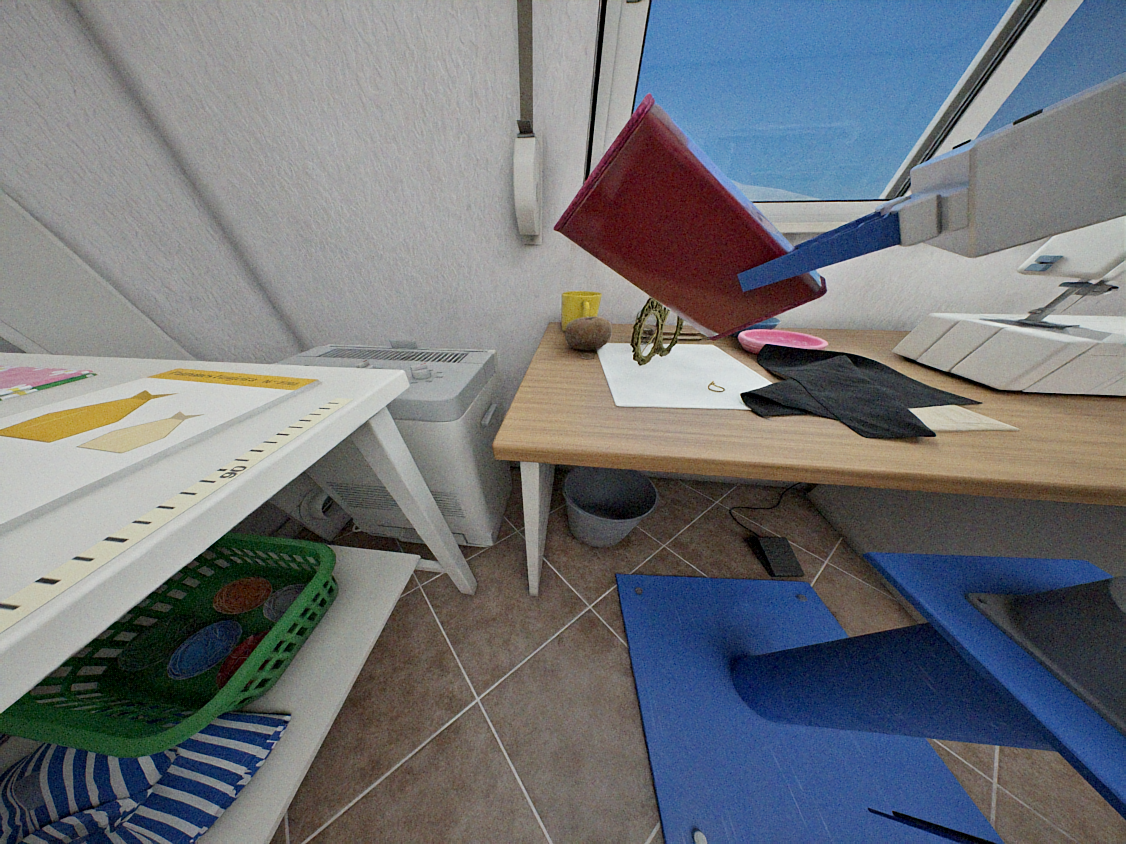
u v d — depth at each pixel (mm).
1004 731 263
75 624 105
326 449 208
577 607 734
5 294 398
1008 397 351
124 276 526
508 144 506
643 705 569
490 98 469
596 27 408
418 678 614
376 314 775
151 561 123
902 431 277
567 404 337
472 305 726
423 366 484
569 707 575
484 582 788
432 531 470
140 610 496
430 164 537
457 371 518
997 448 263
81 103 463
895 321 641
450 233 616
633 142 156
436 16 417
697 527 941
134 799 339
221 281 668
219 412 210
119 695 430
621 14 417
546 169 524
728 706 568
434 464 547
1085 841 445
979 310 607
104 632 526
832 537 908
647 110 145
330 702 445
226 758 377
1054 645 224
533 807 472
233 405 220
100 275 499
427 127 502
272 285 749
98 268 497
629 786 491
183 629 496
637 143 156
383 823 460
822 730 540
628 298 671
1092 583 229
